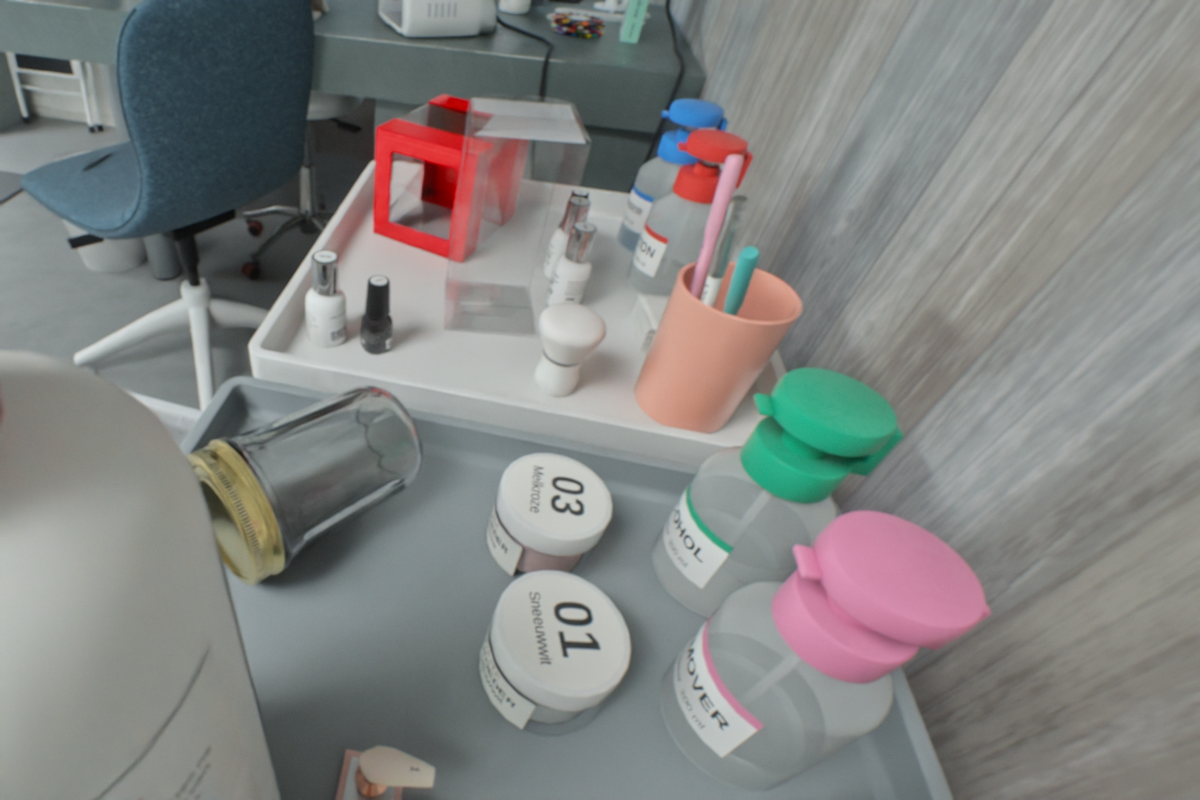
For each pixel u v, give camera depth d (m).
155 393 1.583
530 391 0.440
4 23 1.285
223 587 0.126
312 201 2.017
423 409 0.414
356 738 0.266
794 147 0.666
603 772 0.261
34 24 1.272
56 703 0.078
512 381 0.448
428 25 1.148
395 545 0.340
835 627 0.201
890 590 0.181
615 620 0.263
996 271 0.364
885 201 0.485
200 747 0.117
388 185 0.560
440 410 0.411
